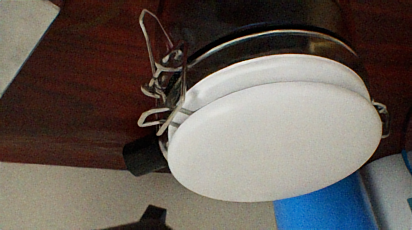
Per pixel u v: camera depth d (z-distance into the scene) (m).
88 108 0.284
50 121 0.297
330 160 0.154
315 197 0.311
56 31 0.220
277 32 0.136
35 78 0.254
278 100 0.124
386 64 0.252
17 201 0.351
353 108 0.129
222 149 0.145
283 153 0.148
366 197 0.332
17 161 0.351
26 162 0.353
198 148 0.146
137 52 0.236
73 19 0.213
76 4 0.204
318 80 0.134
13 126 0.302
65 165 0.360
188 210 0.383
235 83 0.135
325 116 0.130
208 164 0.155
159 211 0.080
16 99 0.272
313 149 0.146
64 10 0.207
